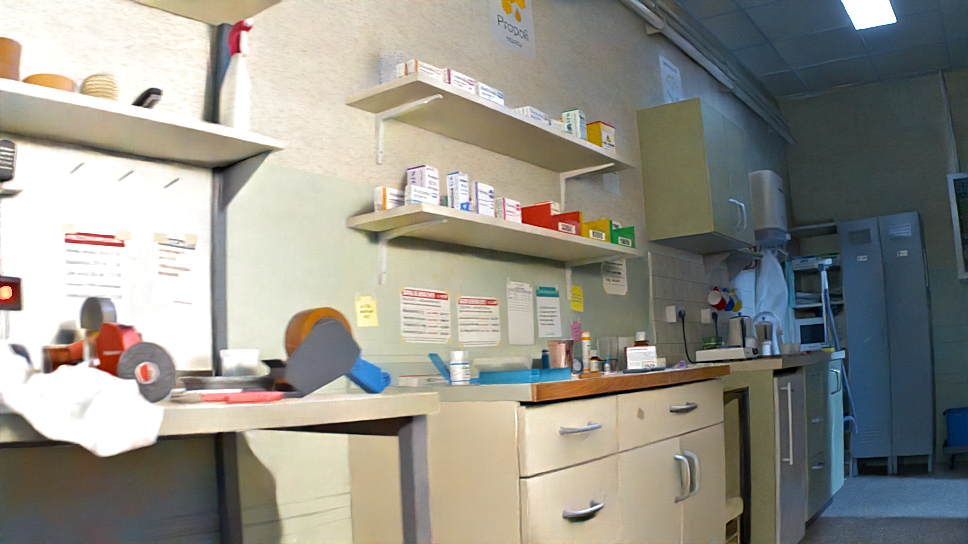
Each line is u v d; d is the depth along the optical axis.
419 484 1.241
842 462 4.140
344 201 1.982
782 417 3.068
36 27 1.330
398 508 1.784
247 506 1.639
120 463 1.408
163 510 1.470
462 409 1.689
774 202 4.254
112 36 1.474
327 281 1.908
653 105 3.676
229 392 1.075
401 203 1.981
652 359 2.222
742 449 3.081
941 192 5.056
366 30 2.107
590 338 2.917
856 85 5.451
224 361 1.442
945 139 5.040
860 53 4.806
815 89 5.586
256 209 1.754
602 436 1.847
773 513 2.967
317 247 1.893
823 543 3.288
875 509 3.804
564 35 3.028
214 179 1.639
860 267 5.007
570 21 3.086
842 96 5.577
